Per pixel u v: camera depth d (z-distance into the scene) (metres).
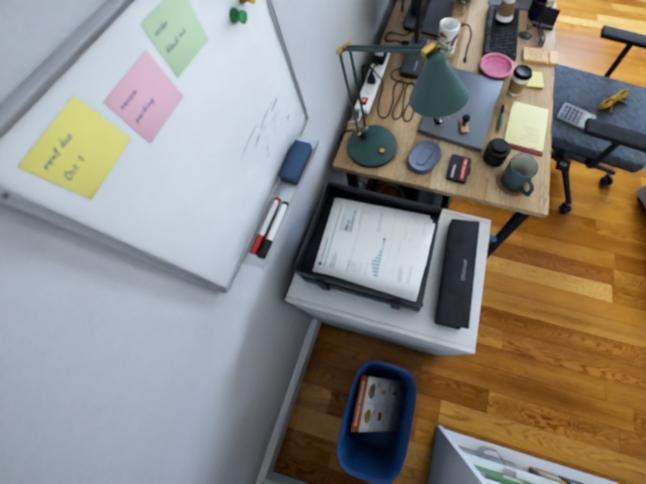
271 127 0.691
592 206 1.828
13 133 0.275
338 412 1.392
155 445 0.572
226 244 0.624
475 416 1.386
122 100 0.360
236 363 0.808
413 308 0.881
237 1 0.504
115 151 0.366
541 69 1.291
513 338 1.523
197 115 0.476
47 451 0.381
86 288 0.382
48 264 0.336
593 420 1.380
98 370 0.424
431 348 1.121
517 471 0.990
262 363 0.977
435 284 0.953
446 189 1.049
